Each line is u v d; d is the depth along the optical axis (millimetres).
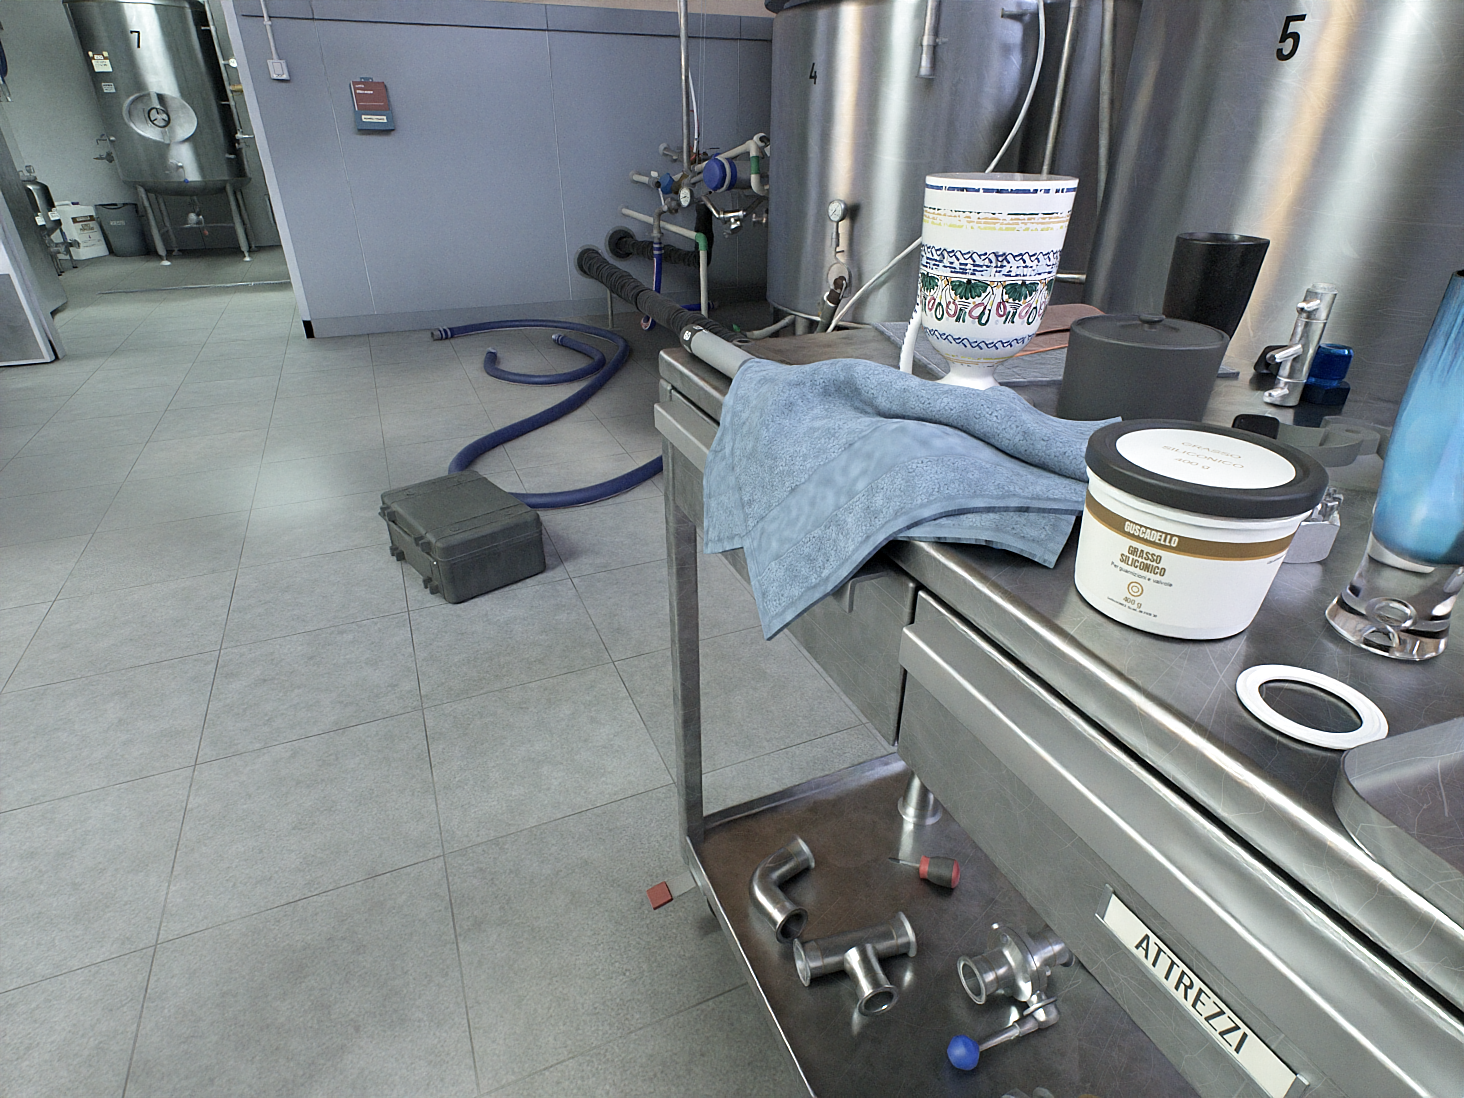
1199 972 320
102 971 1111
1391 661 339
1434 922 235
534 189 4443
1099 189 1974
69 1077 988
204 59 6022
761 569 535
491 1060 1010
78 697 1634
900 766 1251
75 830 1329
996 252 517
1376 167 1099
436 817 1361
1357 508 475
